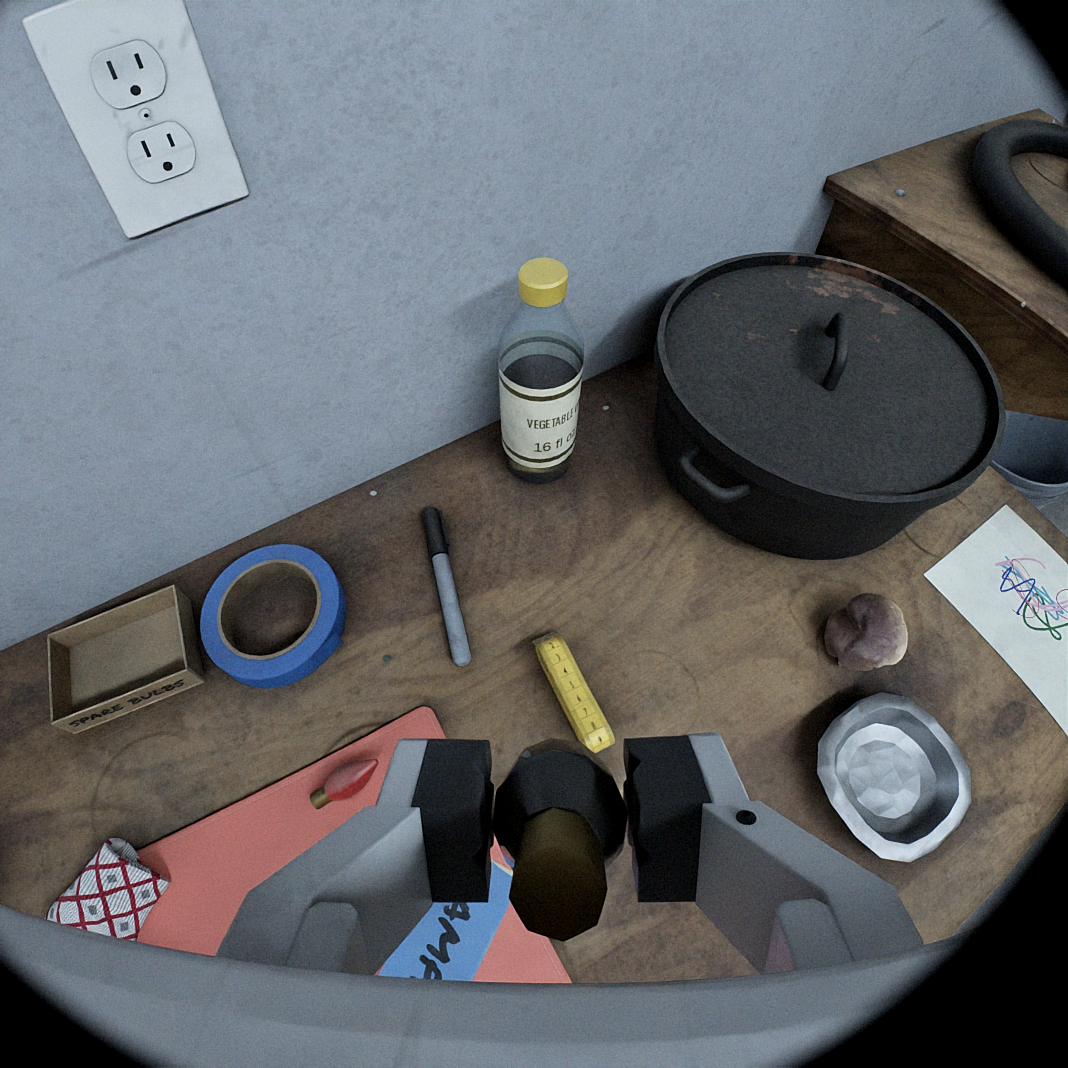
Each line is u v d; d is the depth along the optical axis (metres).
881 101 0.522
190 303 0.352
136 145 0.274
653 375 0.603
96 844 0.375
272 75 0.287
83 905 0.327
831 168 0.558
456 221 0.403
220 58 0.270
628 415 0.573
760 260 0.515
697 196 0.498
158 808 0.390
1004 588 0.437
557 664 0.413
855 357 0.438
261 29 0.270
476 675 0.435
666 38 0.376
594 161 0.422
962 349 0.444
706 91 0.422
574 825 0.074
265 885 0.065
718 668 0.425
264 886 0.065
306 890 0.064
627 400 0.585
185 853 0.368
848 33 0.442
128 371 0.362
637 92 0.397
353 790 0.375
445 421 0.546
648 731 0.403
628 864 0.355
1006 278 0.456
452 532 0.509
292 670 0.424
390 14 0.292
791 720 0.398
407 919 0.077
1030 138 0.562
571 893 0.065
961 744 0.374
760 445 0.401
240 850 0.369
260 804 0.386
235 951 0.056
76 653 0.461
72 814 0.388
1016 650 0.406
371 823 0.076
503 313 0.485
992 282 0.457
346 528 0.519
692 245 0.540
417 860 0.078
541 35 0.337
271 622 0.471
